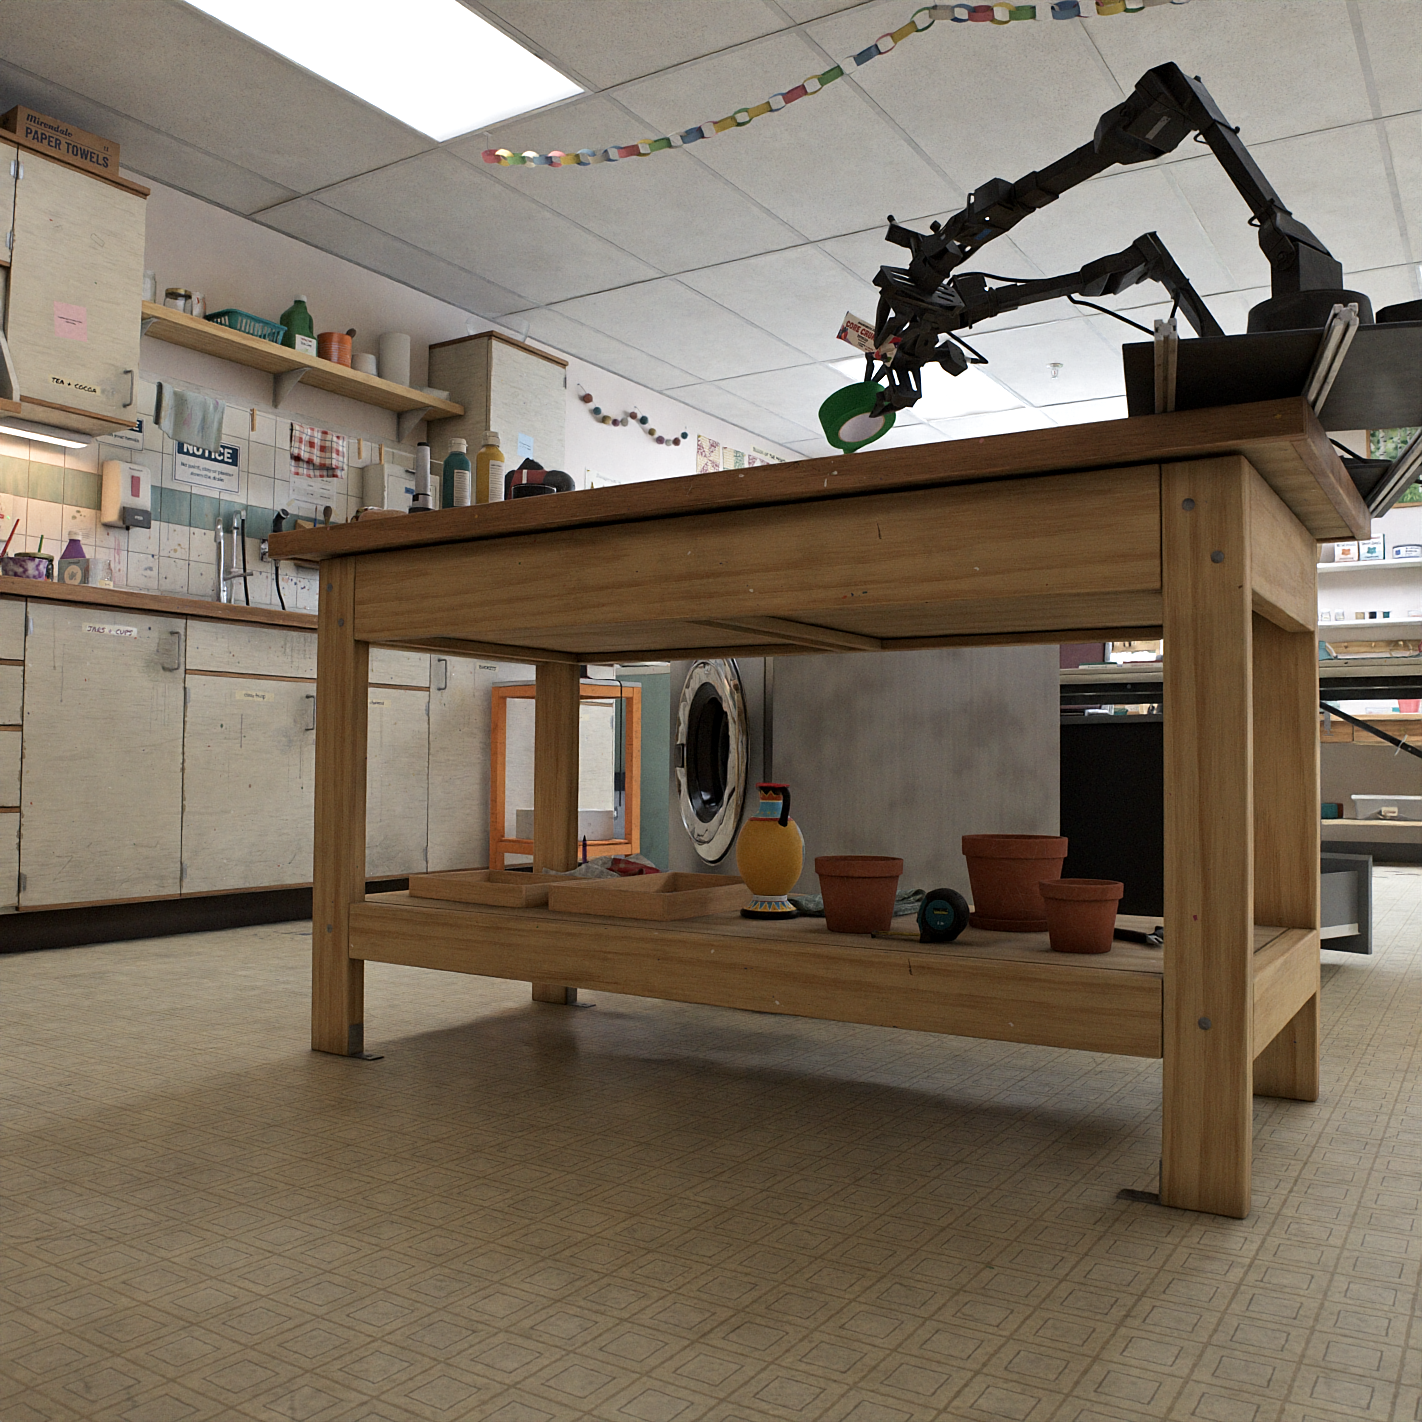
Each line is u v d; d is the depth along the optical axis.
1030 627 2.010
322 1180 1.451
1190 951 1.378
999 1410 0.937
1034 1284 1.173
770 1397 0.958
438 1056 2.084
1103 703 3.964
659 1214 1.358
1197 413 1.346
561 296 5.058
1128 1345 1.044
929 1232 1.309
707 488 1.674
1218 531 1.378
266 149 3.807
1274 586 1.525
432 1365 1.002
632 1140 1.629
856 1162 1.544
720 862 2.709
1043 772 2.681
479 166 3.933
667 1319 1.096
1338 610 6.611
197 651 3.461
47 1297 1.107
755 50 3.270
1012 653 2.666
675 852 3.019
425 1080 1.924
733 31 3.181
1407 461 1.562
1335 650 6.683
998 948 1.620
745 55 3.294
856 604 1.609
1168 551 1.406
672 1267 1.213
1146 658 7.376
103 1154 1.525
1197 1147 1.365
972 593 1.527
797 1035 2.278
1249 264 4.625
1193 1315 1.100
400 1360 1.010
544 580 1.881
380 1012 2.445
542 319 5.323
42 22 3.103
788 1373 0.997
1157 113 1.477
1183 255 4.566
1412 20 3.044
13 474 3.609
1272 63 3.268
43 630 3.089
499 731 4.400
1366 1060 2.072
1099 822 2.989
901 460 1.528
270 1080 1.906
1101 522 1.447
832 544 1.629
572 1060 2.070
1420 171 3.844
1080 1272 1.201
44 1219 1.299
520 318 5.311
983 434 7.119
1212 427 1.337
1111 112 1.499
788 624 1.928
